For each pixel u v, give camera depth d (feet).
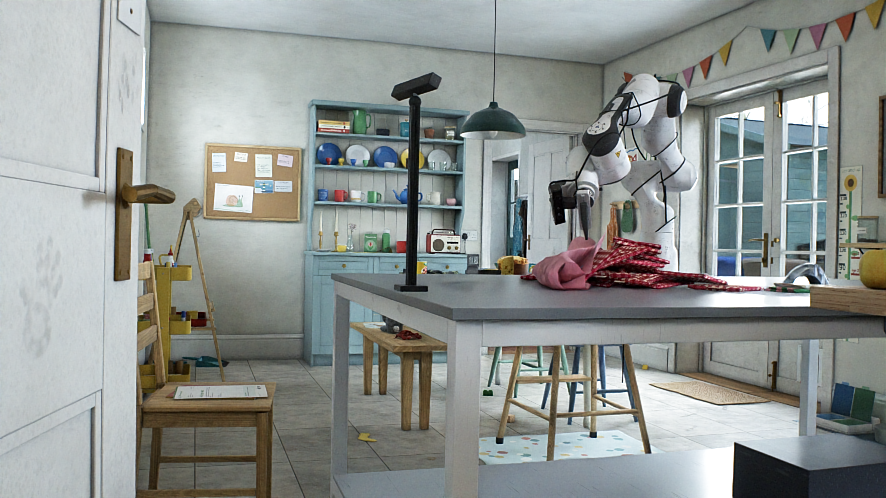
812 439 7.629
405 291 5.389
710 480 8.072
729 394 16.880
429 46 21.928
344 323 8.079
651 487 7.816
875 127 13.926
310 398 15.697
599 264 6.150
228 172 20.326
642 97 7.409
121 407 3.033
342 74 21.239
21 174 2.210
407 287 5.390
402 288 5.380
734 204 18.879
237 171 20.394
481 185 22.469
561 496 7.496
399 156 21.616
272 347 20.670
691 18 18.537
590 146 6.907
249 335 20.528
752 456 7.253
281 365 19.717
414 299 4.880
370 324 16.079
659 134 8.301
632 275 6.634
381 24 19.782
